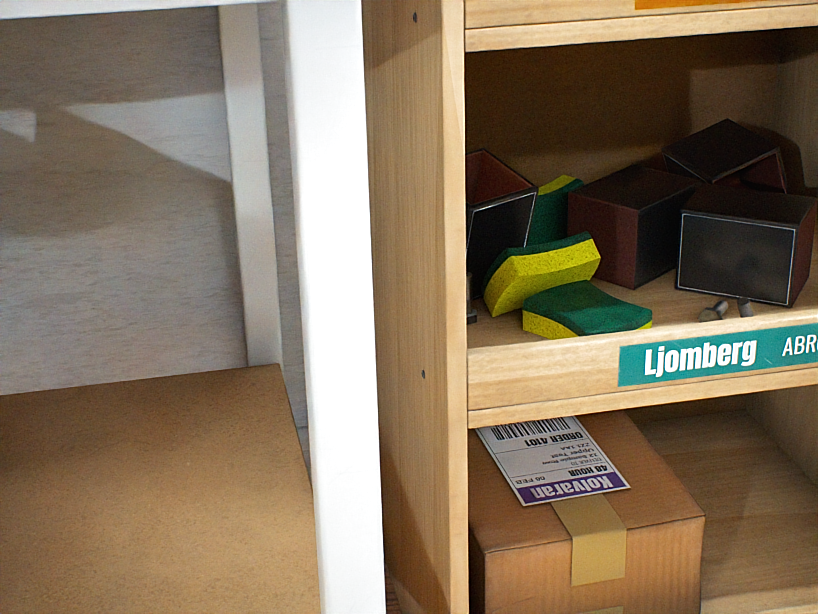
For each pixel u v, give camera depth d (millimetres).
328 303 670
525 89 1302
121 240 1307
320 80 623
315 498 738
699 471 1395
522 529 1097
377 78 1091
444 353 939
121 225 1301
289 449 1146
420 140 941
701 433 1468
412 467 1129
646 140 1352
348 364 687
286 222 1336
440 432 986
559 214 1193
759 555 1255
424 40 891
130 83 1246
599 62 1307
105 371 1360
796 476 1382
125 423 1195
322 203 648
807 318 984
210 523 1044
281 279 1360
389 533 1308
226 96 1189
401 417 1158
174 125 1271
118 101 1251
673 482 1157
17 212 1274
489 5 836
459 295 915
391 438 1228
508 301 1083
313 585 966
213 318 1362
